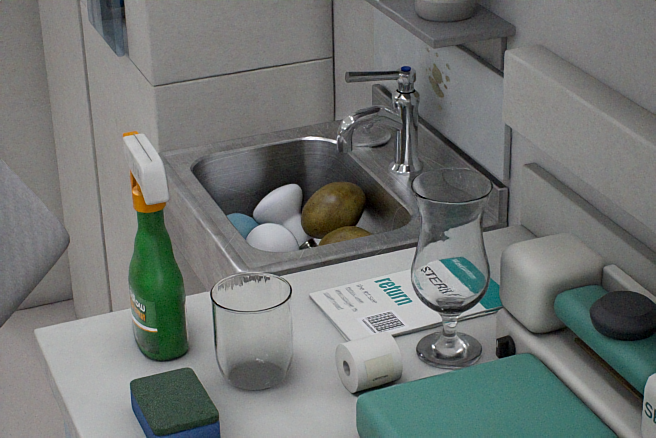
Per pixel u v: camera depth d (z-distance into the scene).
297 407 1.414
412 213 1.856
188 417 1.346
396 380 1.453
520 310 1.427
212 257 1.813
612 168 1.473
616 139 1.455
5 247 0.523
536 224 1.718
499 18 1.739
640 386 1.268
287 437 1.369
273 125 2.306
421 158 2.006
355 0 2.172
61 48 2.869
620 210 1.571
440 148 1.946
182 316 1.481
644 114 1.467
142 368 1.484
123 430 1.385
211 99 2.245
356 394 1.432
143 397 1.378
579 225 1.621
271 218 1.981
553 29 1.632
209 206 1.884
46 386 3.100
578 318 1.355
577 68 1.588
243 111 2.275
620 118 1.459
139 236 1.459
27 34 3.125
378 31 2.080
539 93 1.587
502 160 1.788
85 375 1.474
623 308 1.313
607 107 1.486
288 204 1.977
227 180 2.057
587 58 1.575
